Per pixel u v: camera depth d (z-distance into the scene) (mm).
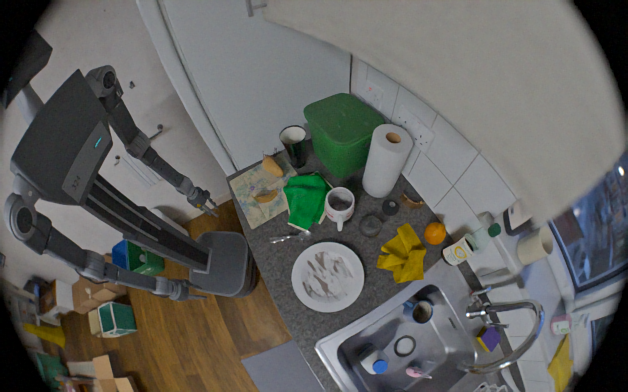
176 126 999
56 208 643
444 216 577
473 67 85
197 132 1118
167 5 229
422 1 82
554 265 253
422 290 565
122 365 872
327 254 570
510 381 222
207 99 501
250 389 957
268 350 1122
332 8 166
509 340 332
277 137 765
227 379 990
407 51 128
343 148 554
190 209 1604
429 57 113
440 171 521
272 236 621
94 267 333
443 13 76
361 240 595
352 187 688
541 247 238
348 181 701
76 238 931
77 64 324
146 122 854
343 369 407
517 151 82
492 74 74
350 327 468
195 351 1094
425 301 536
